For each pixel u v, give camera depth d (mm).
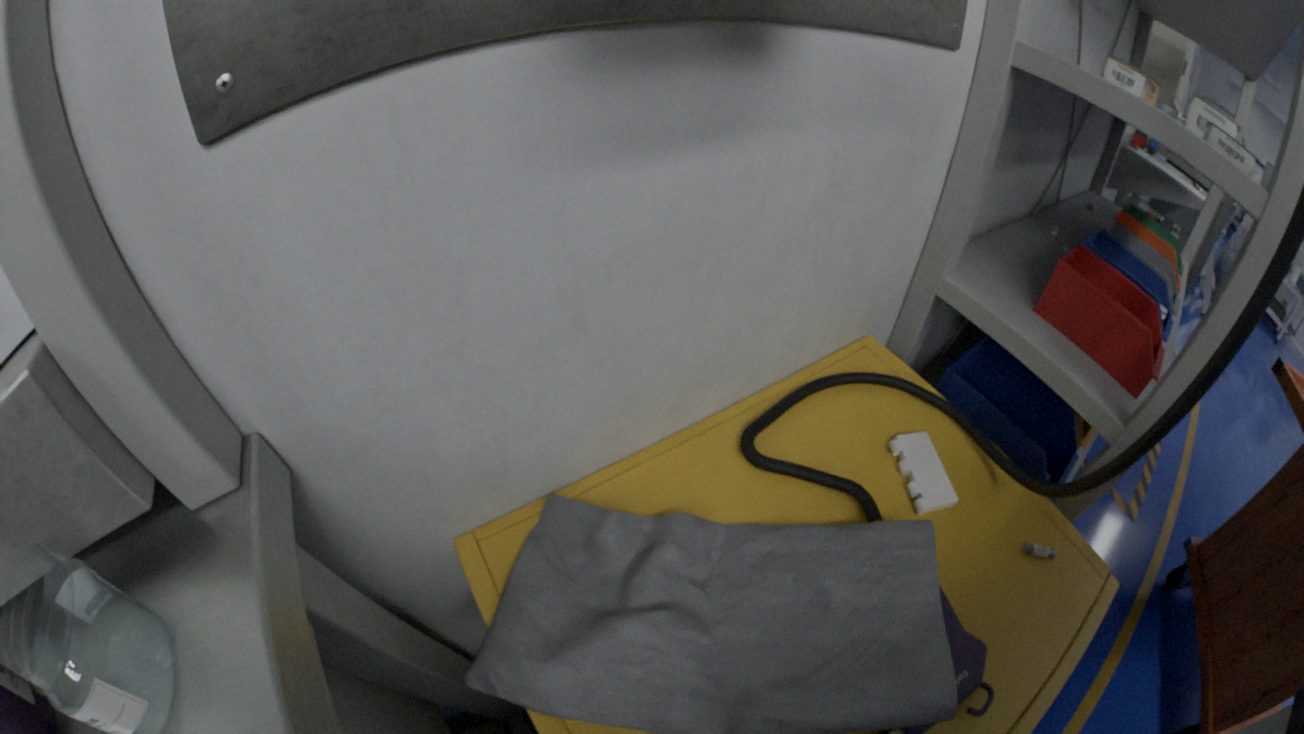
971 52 308
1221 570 557
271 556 171
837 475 396
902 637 280
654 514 389
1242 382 1382
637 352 348
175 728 93
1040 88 409
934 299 506
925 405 465
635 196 259
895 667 257
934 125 352
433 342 250
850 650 286
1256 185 126
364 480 281
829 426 449
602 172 238
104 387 107
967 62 315
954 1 251
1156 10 360
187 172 118
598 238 265
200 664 118
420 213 199
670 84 220
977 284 470
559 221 245
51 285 70
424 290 227
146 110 88
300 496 256
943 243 458
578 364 324
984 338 640
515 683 270
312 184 160
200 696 108
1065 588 311
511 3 150
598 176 238
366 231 189
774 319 415
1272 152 2314
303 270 181
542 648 293
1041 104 435
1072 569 322
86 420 100
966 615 312
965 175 396
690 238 302
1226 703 337
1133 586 836
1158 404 280
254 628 136
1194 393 159
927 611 288
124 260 115
